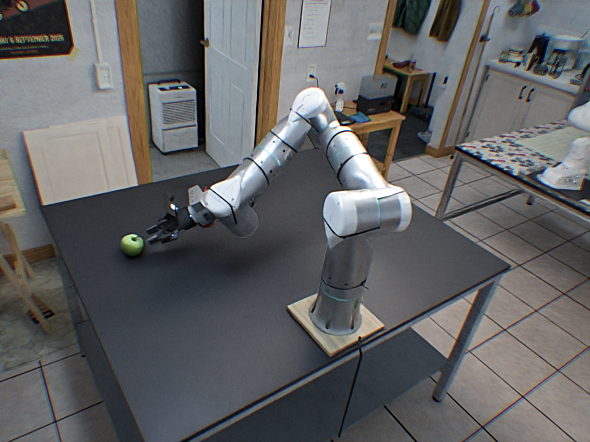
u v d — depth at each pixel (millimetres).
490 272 1627
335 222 1106
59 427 1864
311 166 2194
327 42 3026
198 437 1064
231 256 1565
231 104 3388
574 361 2422
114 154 2549
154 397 1093
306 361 1224
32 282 2531
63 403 1953
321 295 1277
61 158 2383
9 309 2344
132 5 2261
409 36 5488
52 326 2289
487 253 1723
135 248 1472
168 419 1050
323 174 2136
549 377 2317
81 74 2296
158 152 3990
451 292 1516
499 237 3362
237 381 1152
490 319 2628
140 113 2553
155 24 3570
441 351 2392
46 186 2385
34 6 2044
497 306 2727
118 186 2622
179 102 3736
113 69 2368
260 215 1795
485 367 2331
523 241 3347
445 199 2985
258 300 1399
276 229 1725
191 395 1107
